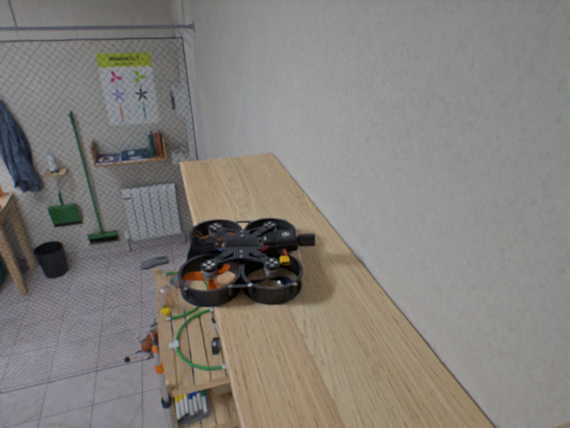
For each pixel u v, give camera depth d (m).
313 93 0.597
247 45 0.946
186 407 2.047
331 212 0.597
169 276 2.460
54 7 2.958
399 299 0.444
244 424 0.325
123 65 3.279
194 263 0.485
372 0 0.409
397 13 0.372
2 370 2.797
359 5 0.434
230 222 0.562
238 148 1.256
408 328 0.418
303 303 0.450
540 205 0.257
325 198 0.612
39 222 3.684
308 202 0.664
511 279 0.289
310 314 0.435
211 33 1.434
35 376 2.756
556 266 0.253
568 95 0.230
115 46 3.197
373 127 0.444
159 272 2.463
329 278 0.489
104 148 3.547
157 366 1.615
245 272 0.477
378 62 0.415
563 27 0.227
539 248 0.263
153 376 2.762
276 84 0.769
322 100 0.568
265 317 0.430
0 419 2.481
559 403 0.266
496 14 0.268
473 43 0.291
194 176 0.751
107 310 3.322
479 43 0.285
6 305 3.365
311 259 0.524
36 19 2.959
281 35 0.698
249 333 0.410
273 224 0.535
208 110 1.849
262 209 0.641
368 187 0.475
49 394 2.635
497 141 0.283
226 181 0.733
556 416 0.269
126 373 2.782
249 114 1.034
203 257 0.490
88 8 3.024
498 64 0.272
